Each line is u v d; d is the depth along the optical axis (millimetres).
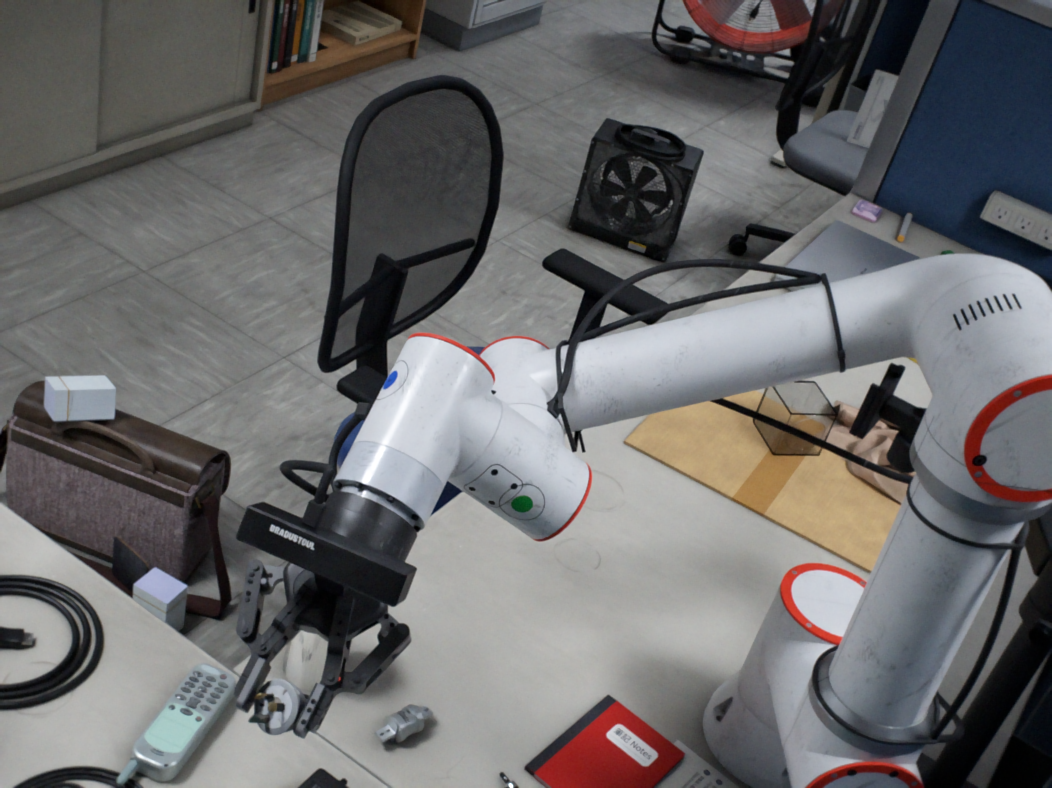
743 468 1875
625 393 1154
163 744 1274
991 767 1530
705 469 1853
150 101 3597
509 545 1644
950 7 2489
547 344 3413
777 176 4574
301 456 2848
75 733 1290
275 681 982
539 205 4012
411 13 4594
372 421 1041
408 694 1420
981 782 1508
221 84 3805
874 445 1954
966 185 2603
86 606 1410
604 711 1455
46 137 3324
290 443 2873
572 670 1501
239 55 3810
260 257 3434
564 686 1479
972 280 1067
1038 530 1329
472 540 1636
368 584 923
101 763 1270
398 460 1016
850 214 2645
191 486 2348
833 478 1905
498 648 1502
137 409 2849
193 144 3828
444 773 1349
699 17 5128
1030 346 986
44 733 1283
